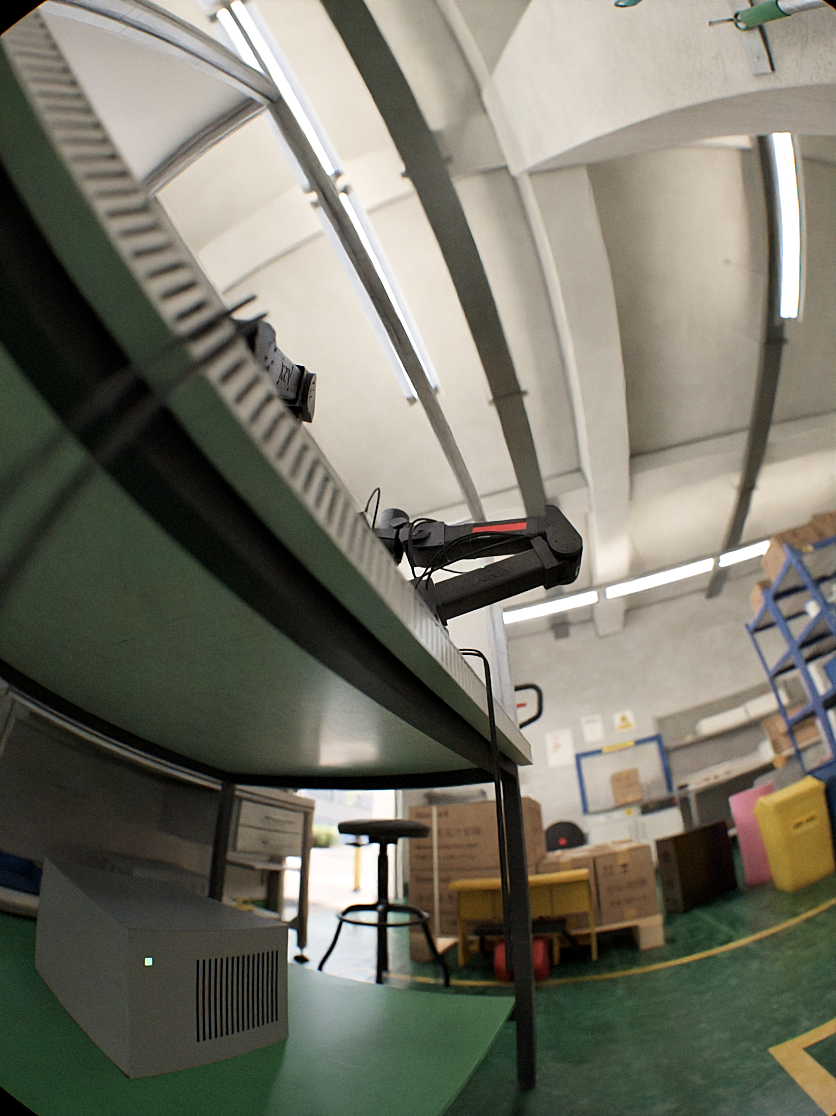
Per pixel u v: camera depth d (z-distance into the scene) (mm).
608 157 1058
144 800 1253
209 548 189
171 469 156
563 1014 543
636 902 1024
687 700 3867
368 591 255
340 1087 162
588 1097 194
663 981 574
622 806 2873
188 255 620
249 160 1317
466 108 1183
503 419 2475
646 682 4231
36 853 663
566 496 3115
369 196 1459
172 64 150
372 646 312
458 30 724
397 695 341
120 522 215
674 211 1527
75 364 104
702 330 2145
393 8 621
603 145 702
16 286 69
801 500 3363
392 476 3244
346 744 610
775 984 306
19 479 56
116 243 85
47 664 438
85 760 1059
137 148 302
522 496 2989
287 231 1562
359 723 513
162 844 1227
